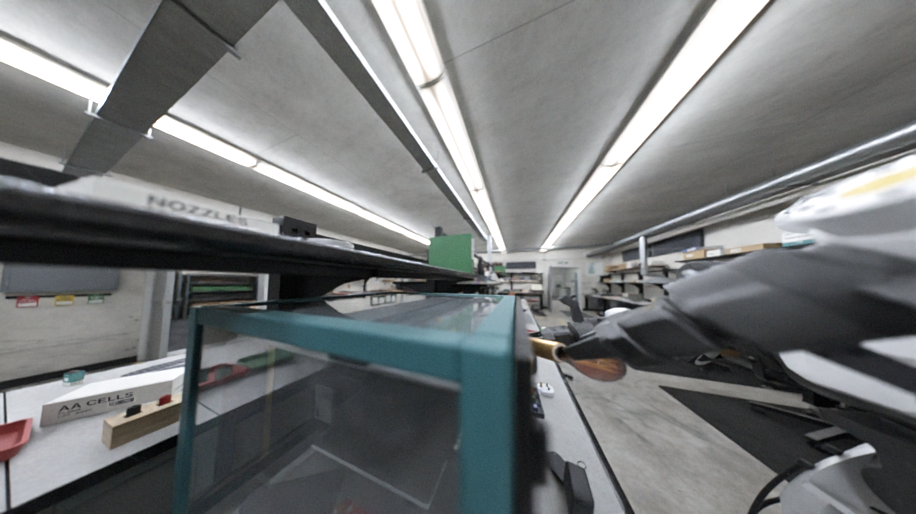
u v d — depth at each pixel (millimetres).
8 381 1503
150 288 2084
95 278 1773
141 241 107
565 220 3132
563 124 1289
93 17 778
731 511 725
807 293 107
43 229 84
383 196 2401
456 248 956
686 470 883
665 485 817
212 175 1947
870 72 960
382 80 1014
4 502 215
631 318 174
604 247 4711
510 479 87
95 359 1815
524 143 1468
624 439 1055
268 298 407
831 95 1078
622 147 1436
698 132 1349
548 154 1592
